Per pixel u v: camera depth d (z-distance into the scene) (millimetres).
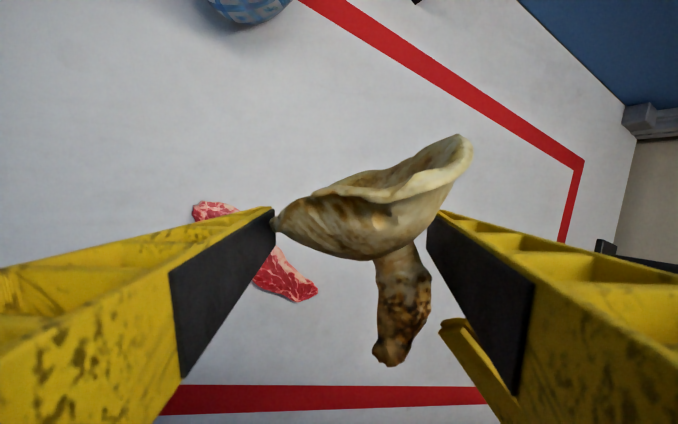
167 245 58
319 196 71
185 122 259
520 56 445
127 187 245
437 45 374
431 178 64
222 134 273
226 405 296
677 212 586
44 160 221
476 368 82
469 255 64
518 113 454
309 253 322
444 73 383
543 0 421
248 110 281
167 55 249
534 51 458
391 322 88
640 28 425
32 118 216
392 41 344
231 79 272
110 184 240
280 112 295
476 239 64
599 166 573
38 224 223
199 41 259
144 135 247
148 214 253
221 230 68
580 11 423
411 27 355
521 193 474
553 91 488
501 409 81
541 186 496
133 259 59
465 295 66
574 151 531
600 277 52
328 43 311
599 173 576
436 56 375
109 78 234
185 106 258
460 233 71
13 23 208
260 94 285
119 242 58
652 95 550
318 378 340
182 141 259
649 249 607
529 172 479
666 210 600
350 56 323
